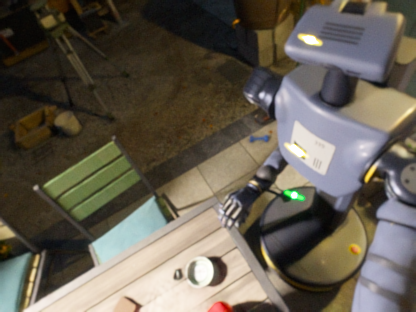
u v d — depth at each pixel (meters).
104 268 0.981
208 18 3.471
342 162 0.616
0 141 2.911
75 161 2.432
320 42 0.439
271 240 1.363
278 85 0.700
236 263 0.885
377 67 0.393
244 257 0.891
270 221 1.424
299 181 1.804
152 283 0.910
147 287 0.905
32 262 1.392
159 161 2.203
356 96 0.571
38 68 3.765
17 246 2.024
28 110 3.160
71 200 1.237
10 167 2.603
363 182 0.598
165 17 3.783
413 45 0.565
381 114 0.531
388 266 0.469
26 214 2.192
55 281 1.782
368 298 0.479
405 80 0.598
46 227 2.068
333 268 1.224
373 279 0.481
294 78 0.651
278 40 2.444
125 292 0.912
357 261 1.218
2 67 4.097
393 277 0.461
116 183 1.310
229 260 0.896
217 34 3.177
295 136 0.704
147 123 2.510
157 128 2.437
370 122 0.526
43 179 2.391
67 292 0.959
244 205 0.812
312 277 1.222
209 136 2.237
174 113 2.504
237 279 0.858
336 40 0.425
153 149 2.296
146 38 3.532
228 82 2.595
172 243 0.978
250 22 2.264
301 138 0.680
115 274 0.958
